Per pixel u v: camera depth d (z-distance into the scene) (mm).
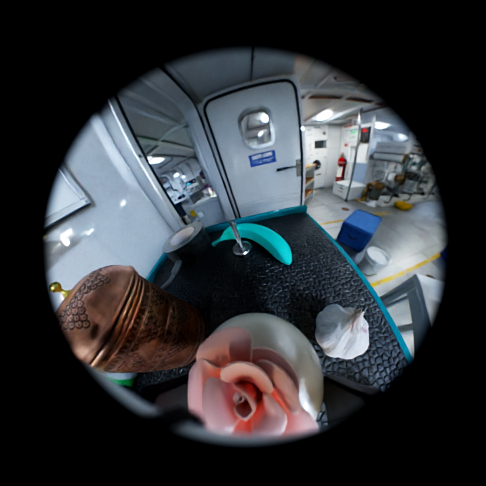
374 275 753
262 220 278
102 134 88
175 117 632
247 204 1301
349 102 606
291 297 119
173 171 2853
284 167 930
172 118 620
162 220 292
